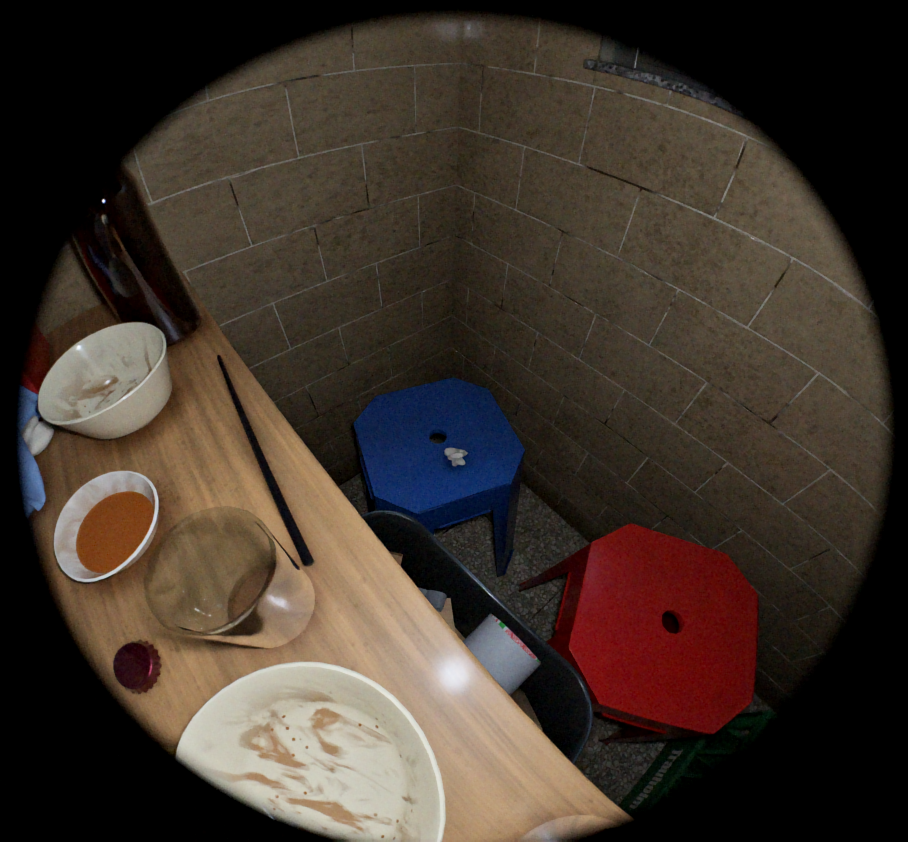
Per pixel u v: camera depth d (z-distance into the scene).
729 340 0.467
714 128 0.341
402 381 0.971
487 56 0.478
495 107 0.527
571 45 0.387
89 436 0.262
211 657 0.197
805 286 0.363
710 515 0.641
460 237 0.756
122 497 0.246
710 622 0.468
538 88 0.460
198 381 0.328
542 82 0.451
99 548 0.222
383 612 0.219
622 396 0.661
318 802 0.152
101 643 0.192
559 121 0.470
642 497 0.757
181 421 0.299
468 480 0.593
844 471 0.420
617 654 0.446
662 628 0.465
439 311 0.890
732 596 0.489
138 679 0.178
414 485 0.584
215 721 0.143
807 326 0.382
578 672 0.443
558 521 1.045
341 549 0.241
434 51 0.479
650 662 0.439
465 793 0.164
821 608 0.530
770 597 0.615
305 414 0.820
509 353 0.839
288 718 0.173
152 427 0.295
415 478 0.592
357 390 0.881
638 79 0.343
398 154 0.570
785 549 0.548
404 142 0.561
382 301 0.757
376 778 0.161
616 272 0.542
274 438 0.292
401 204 0.638
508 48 0.448
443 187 0.669
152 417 0.284
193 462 0.276
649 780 0.633
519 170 0.565
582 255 0.570
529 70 0.451
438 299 0.861
